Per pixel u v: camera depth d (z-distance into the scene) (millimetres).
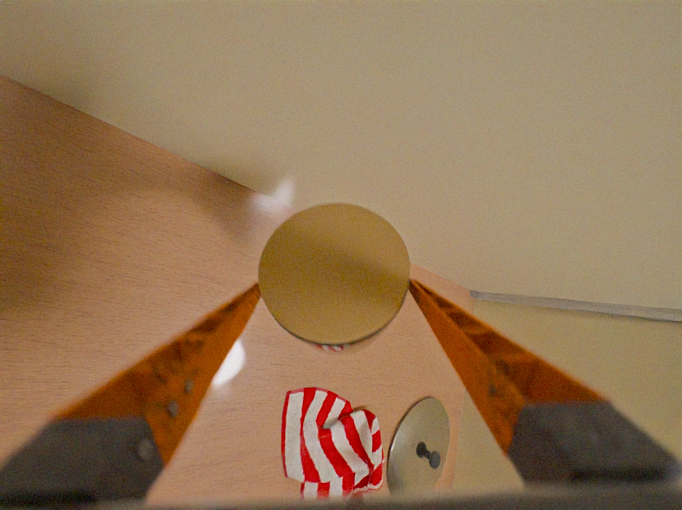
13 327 215
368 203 295
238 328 96
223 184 319
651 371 426
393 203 279
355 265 120
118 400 61
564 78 113
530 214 233
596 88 114
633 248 249
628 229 219
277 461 351
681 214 183
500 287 569
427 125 159
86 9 136
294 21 117
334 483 396
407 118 157
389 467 473
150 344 270
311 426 375
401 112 154
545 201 208
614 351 466
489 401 63
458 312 93
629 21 90
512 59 111
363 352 452
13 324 215
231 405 317
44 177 228
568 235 255
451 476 609
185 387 62
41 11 144
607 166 156
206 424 300
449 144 170
